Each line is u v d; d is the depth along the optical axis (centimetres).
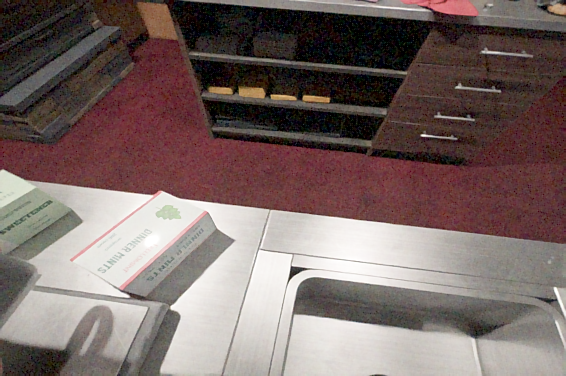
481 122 134.6
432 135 146.4
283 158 168.1
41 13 156.9
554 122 198.3
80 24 180.9
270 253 37.9
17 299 13.6
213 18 141.4
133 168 159.3
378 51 129.1
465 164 169.8
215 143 174.2
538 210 150.0
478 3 99.2
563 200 154.8
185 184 153.4
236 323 32.4
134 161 162.7
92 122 182.6
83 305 29.7
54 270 35.5
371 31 144.3
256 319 32.7
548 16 93.7
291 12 146.7
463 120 134.8
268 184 155.3
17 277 13.3
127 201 42.4
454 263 37.9
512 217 146.7
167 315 32.7
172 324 32.1
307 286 41.9
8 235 35.2
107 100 197.7
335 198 150.8
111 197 42.8
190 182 154.4
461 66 111.2
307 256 37.8
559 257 38.9
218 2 99.7
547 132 191.2
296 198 149.9
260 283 35.4
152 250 31.1
